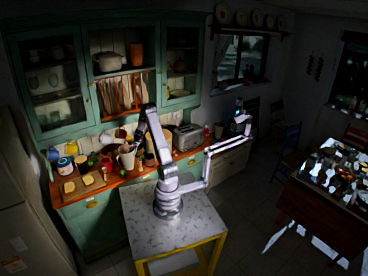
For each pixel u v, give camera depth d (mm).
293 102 3280
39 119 1394
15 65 960
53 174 1542
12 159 988
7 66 1134
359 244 1249
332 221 1425
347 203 1397
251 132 3380
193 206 1310
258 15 2271
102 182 1468
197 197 1380
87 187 1415
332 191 1530
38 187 1441
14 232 1002
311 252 1752
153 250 1031
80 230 1505
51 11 1152
